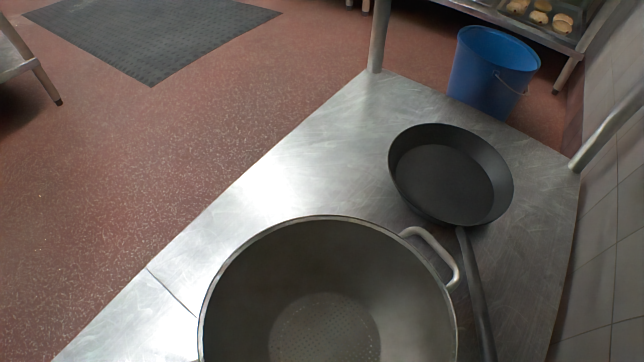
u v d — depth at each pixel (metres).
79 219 0.786
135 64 1.248
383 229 0.400
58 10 1.769
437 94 0.772
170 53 1.291
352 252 0.437
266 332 0.410
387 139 0.667
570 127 0.974
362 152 0.643
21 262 0.697
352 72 1.203
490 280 0.479
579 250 0.534
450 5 1.233
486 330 0.360
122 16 1.612
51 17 1.696
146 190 0.851
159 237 0.764
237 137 0.978
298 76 1.180
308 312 0.433
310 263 0.443
